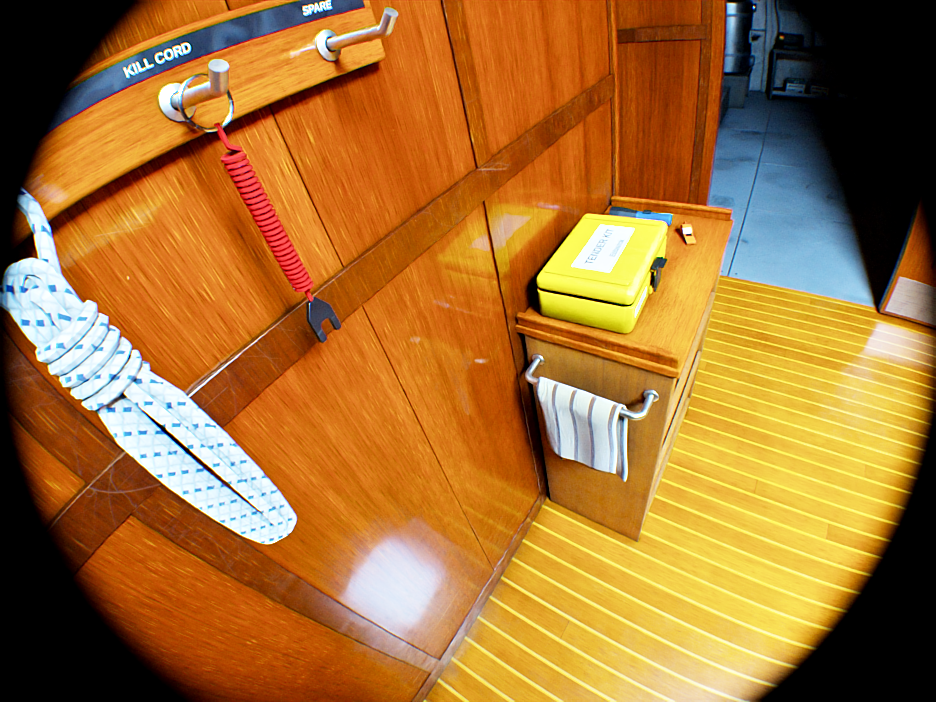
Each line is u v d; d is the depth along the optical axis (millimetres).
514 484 920
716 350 1408
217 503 273
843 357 1256
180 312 281
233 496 286
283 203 325
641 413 608
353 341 425
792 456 1067
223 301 305
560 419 703
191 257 278
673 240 803
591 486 947
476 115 485
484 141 511
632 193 1698
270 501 309
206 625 350
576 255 682
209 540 334
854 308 1396
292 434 390
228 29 238
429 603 728
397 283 456
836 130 2605
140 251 249
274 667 437
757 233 1863
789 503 977
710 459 1125
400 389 507
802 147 2471
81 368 181
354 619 541
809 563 857
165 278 267
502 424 783
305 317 363
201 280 288
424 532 645
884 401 1098
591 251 681
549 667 843
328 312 317
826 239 1725
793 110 3012
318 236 360
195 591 335
